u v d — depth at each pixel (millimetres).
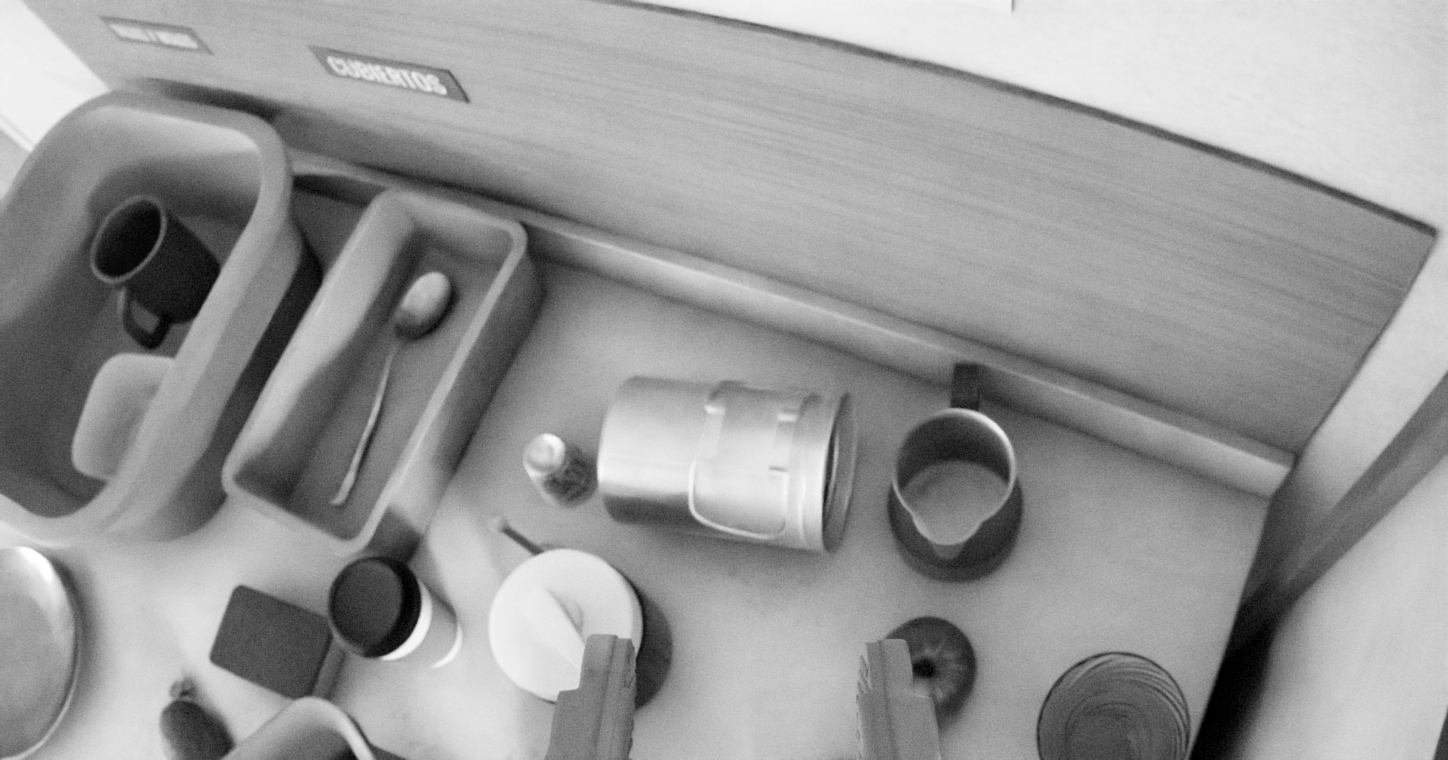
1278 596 656
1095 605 708
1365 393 550
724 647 763
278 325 887
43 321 959
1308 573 598
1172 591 697
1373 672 416
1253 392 605
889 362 791
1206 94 417
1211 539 700
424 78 708
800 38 513
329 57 734
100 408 923
